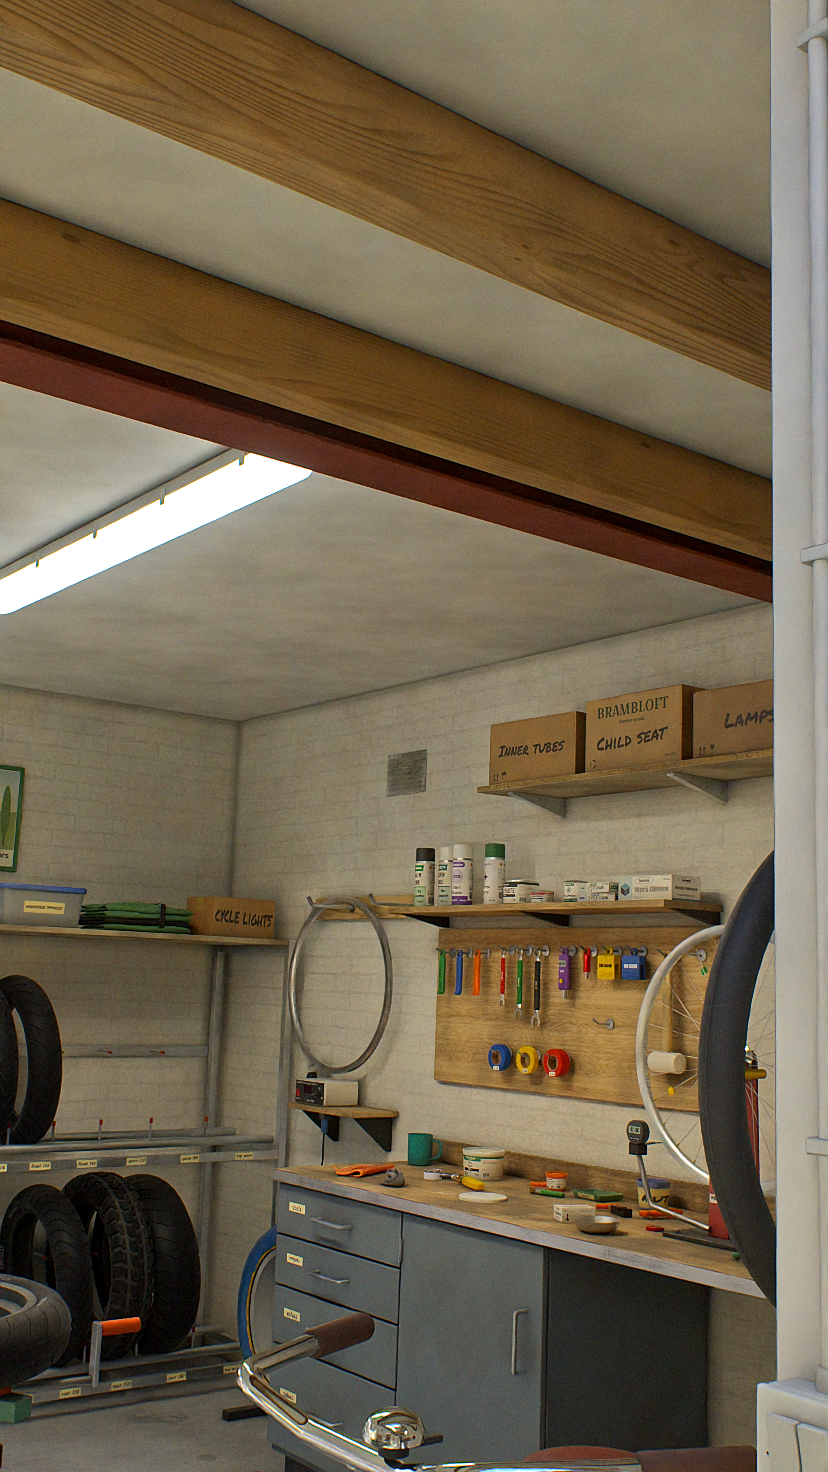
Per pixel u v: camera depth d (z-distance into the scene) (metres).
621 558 3.141
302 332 2.345
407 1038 5.015
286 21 1.650
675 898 3.892
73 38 1.488
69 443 3.000
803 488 1.158
